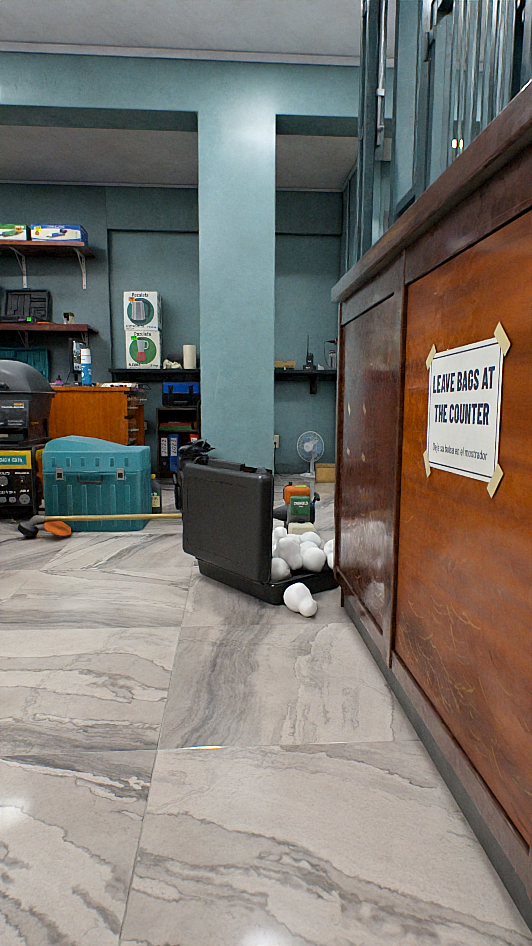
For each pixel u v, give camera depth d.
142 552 2.497
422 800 0.953
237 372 3.452
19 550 2.523
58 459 2.829
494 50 1.789
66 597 1.926
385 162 4.246
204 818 0.911
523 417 0.674
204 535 2.005
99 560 2.370
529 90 0.597
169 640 1.584
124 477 2.852
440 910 0.748
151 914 0.741
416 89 1.518
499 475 0.729
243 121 3.262
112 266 4.844
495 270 0.741
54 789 0.977
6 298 4.721
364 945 0.699
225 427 3.493
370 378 1.382
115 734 1.139
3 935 0.711
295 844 0.858
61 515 2.868
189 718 1.197
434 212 0.886
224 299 3.390
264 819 0.909
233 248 3.353
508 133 0.642
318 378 4.838
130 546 2.598
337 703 1.258
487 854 0.835
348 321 1.606
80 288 4.795
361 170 1.803
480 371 0.783
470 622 0.824
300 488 2.803
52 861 0.825
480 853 0.842
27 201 4.675
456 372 0.864
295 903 0.757
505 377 0.717
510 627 0.708
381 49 1.743
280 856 0.835
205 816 0.915
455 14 1.232
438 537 0.946
